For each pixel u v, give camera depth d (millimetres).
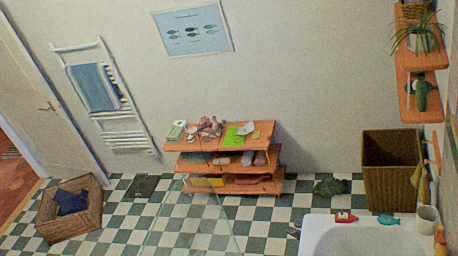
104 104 3426
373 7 2444
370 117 2969
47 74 3545
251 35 2780
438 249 1890
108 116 3698
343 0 2463
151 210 3671
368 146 3079
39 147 4152
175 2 2765
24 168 4801
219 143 3150
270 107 3147
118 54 3192
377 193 2869
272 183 3359
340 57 2716
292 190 3401
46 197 3910
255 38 2787
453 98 1671
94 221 3727
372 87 2802
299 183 3441
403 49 1940
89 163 3908
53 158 4184
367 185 2837
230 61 2964
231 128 3251
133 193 3883
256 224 3226
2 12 3216
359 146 3173
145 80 3297
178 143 3295
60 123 3634
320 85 2900
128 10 2903
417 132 2835
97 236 3600
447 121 1843
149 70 3217
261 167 3178
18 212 4175
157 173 4058
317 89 2929
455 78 1611
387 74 2709
